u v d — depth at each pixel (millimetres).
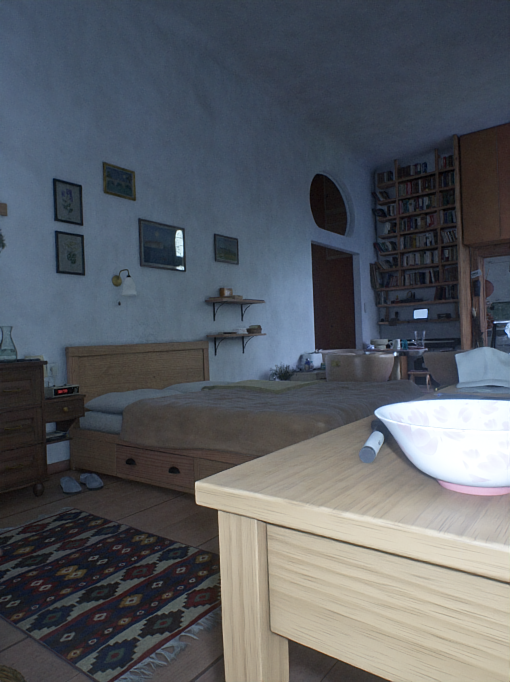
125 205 3876
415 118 6521
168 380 4108
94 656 1352
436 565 360
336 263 8294
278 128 5711
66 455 3399
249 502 434
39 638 1445
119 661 1327
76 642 1418
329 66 5178
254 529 446
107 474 3234
